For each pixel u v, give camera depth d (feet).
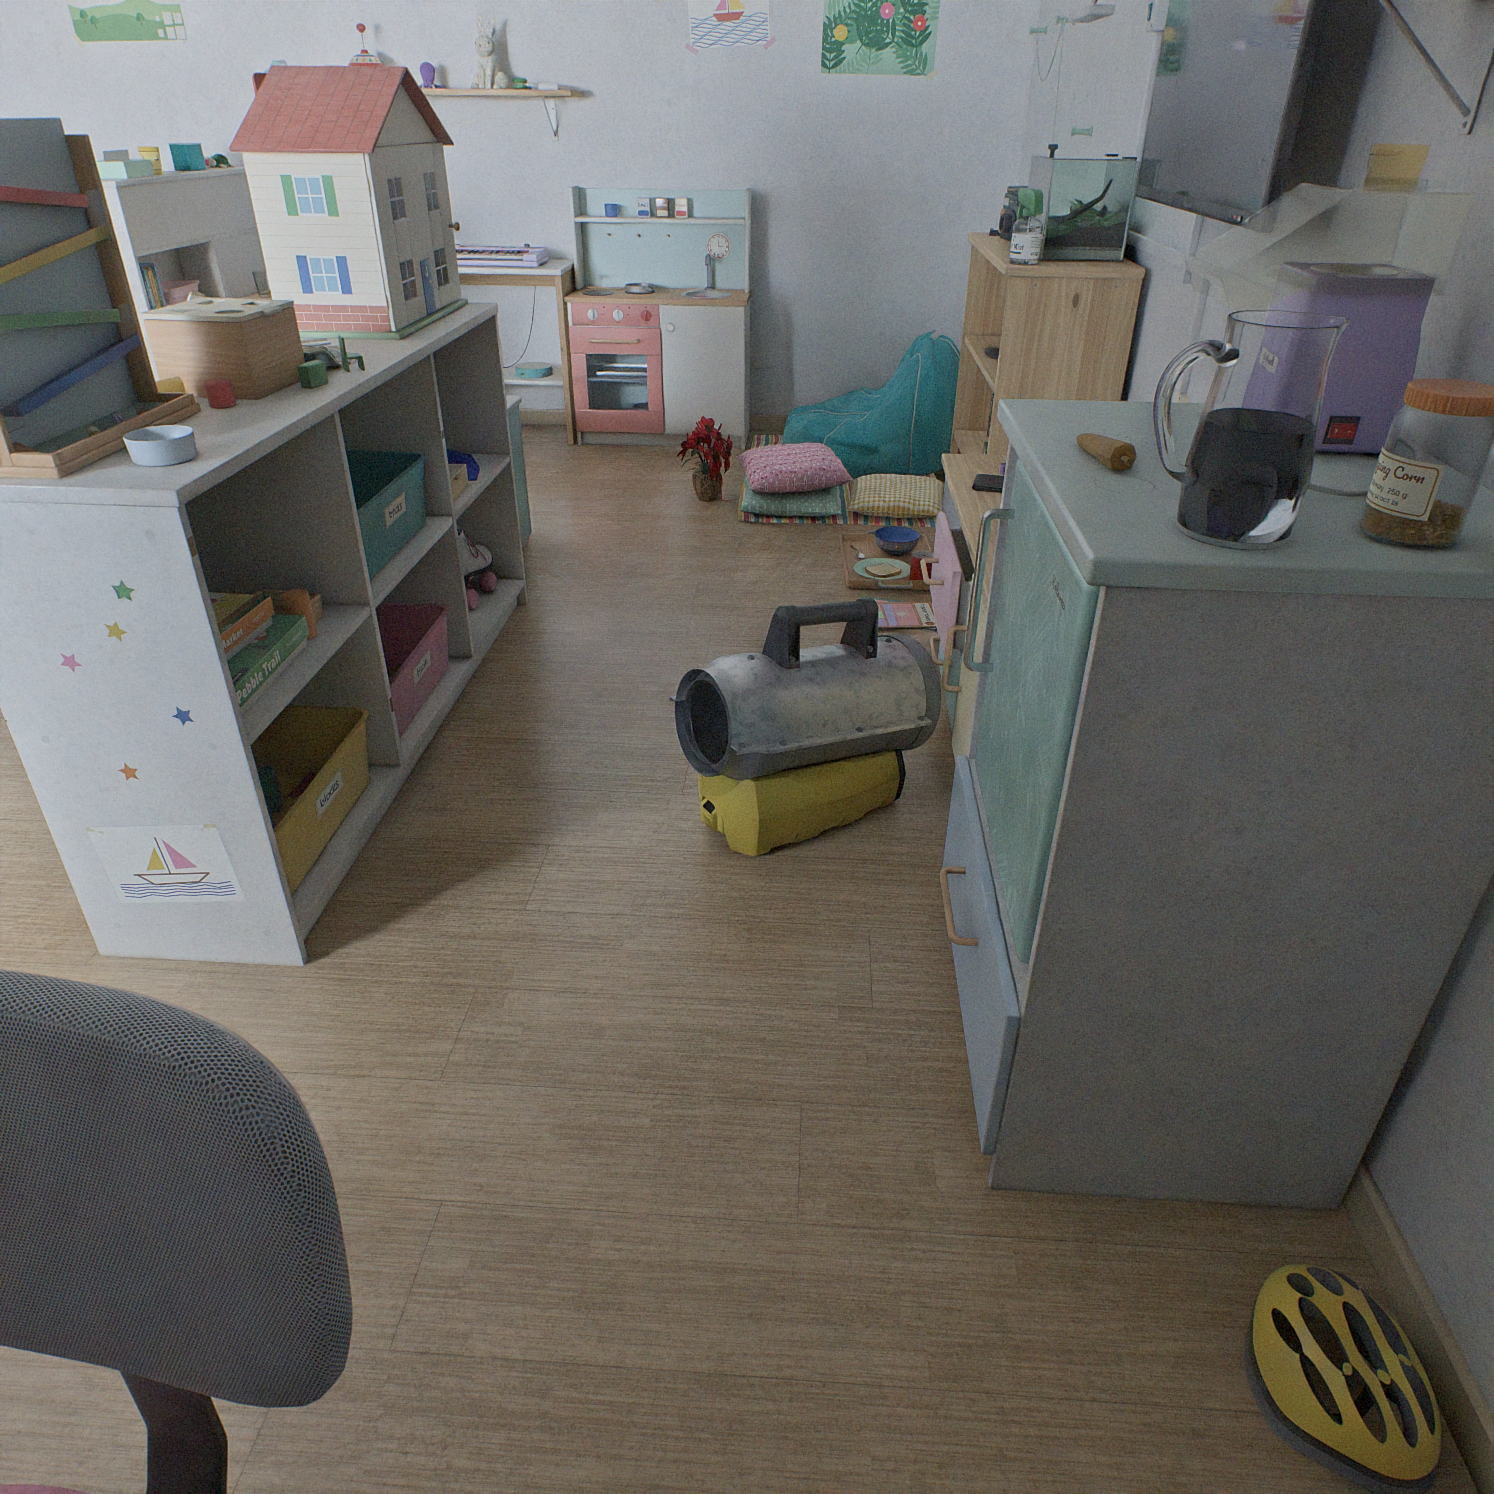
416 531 7.410
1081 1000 3.992
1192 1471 3.637
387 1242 4.343
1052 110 11.637
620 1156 4.708
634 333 13.707
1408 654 3.199
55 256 4.685
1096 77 9.750
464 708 8.191
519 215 14.096
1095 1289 4.195
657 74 13.178
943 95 13.093
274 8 13.087
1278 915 3.729
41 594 4.670
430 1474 3.608
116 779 5.163
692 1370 3.913
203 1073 1.791
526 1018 5.415
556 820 6.918
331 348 6.489
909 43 12.837
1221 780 3.465
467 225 14.200
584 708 8.208
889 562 10.736
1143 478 3.754
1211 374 6.571
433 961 5.769
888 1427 3.750
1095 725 3.392
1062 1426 3.757
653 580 10.438
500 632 9.378
